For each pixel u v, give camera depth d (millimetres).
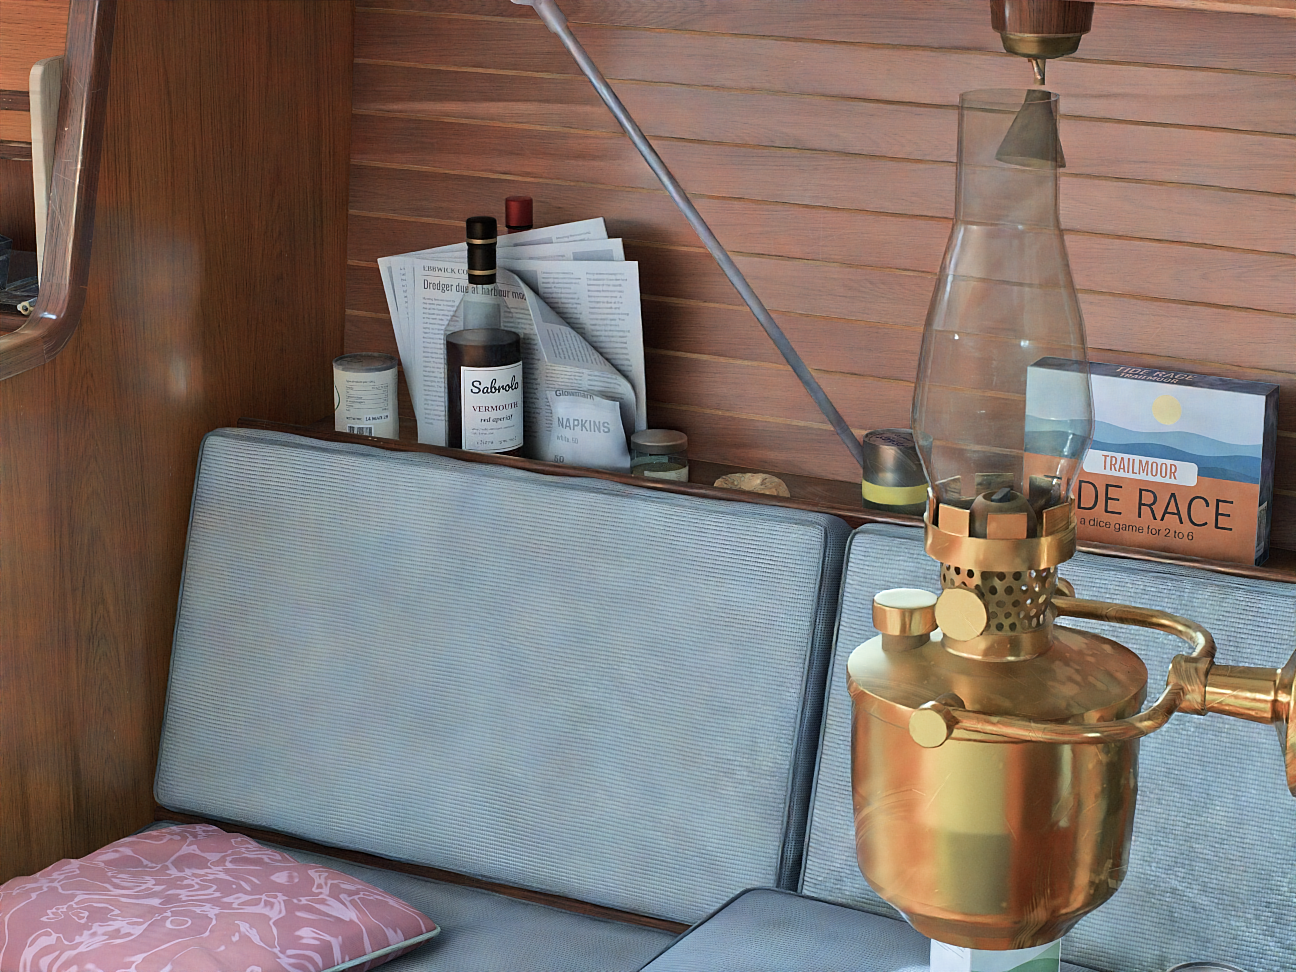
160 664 3311
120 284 3145
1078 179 3146
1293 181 3031
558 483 3094
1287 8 2489
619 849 3038
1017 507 1089
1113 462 3046
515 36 3440
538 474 3124
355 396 3389
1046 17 2647
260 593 3249
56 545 3092
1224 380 3010
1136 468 3035
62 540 3101
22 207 3777
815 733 2990
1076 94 3135
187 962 2774
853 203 3270
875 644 1138
